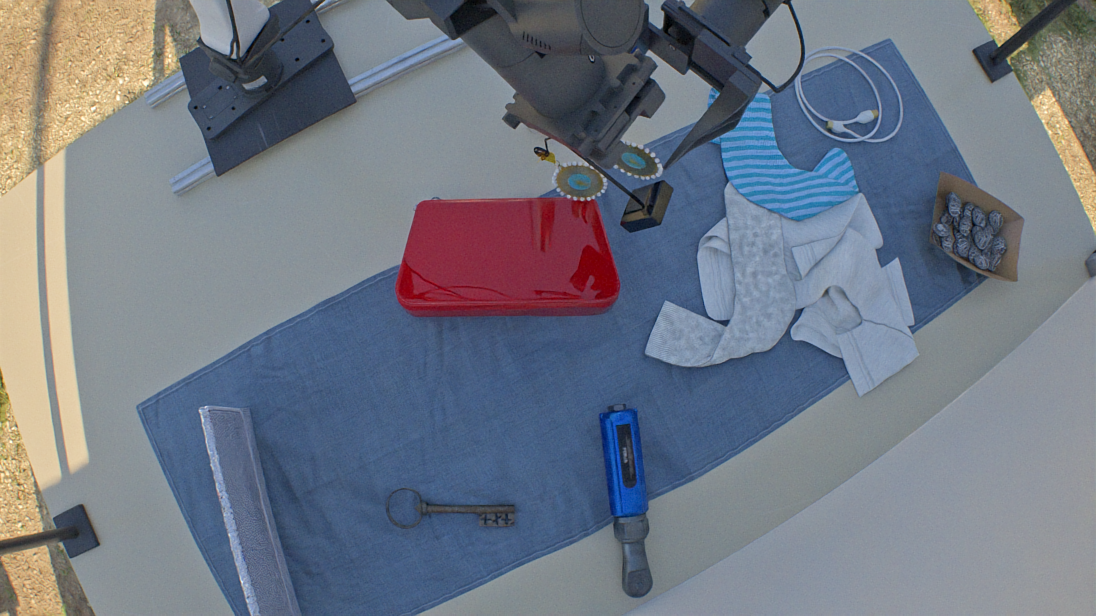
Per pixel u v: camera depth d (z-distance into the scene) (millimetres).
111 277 809
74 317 799
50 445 770
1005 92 872
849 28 879
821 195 808
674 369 798
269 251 816
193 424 780
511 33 398
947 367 802
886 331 797
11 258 811
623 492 732
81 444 772
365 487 772
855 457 783
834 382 797
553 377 791
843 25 879
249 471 714
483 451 780
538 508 771
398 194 829
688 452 780
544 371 790
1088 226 839
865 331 797
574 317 807
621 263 817
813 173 823
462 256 772
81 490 762
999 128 861
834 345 801
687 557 764
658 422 786
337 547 760
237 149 810
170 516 761
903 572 474
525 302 754
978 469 557
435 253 774
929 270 821
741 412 791
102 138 840
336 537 762
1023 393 644
